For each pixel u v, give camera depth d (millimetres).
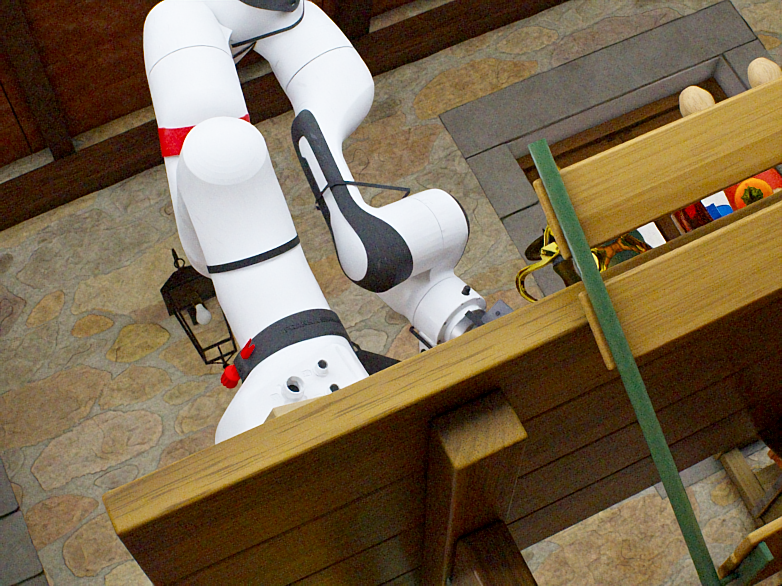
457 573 1627
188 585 1435
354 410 1259
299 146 1742
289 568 1555
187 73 1612
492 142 4672
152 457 4196
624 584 4005
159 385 4294
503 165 4631
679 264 1286
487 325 1295
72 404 4268
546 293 4422
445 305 1726
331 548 1561
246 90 4673
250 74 4805
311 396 1408
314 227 4535
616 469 1885
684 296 1287
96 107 4570
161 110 1618
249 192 1491
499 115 4719
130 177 4627
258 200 1500
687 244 1291
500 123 4705
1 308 4412
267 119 4715
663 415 1744
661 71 4800
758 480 4058
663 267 1282
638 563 4031
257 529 1374
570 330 1293
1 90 4147
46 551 4065
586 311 1270
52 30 3958
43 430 4226
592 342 1348
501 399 1324
